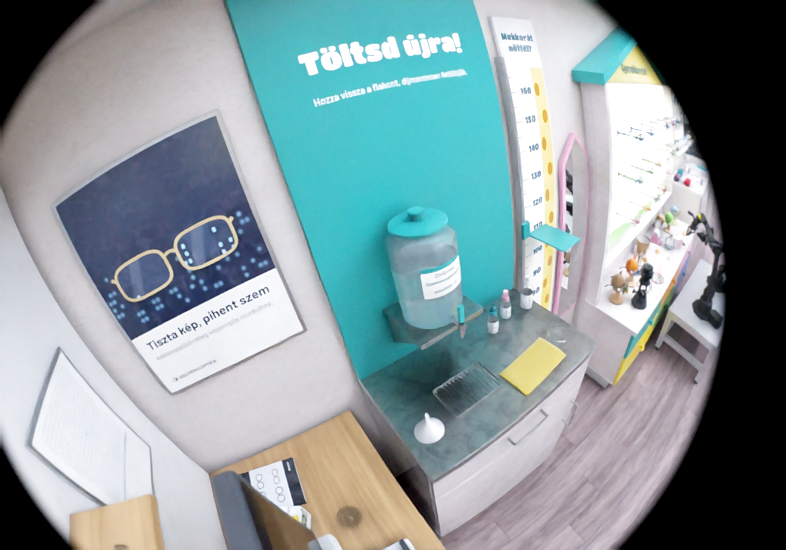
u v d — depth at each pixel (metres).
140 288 0.663
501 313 1.061
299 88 0.622
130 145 0.546
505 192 0.970
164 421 0.844
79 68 0.409
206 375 0.823
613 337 1.349
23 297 0.434
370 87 0.677
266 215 0.738
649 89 1.145
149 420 0.790
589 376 1.633
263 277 0.780
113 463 0.500
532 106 0.877
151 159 0.567
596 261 1.320
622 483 1.019
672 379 1.286
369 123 0.715
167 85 0.525
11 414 0.283
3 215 0.403
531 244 1.132
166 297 0.699
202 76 0.548
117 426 0.597
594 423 1.382
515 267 1.174
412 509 0.739
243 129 0.636
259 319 0.821
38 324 0.464
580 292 1.502
